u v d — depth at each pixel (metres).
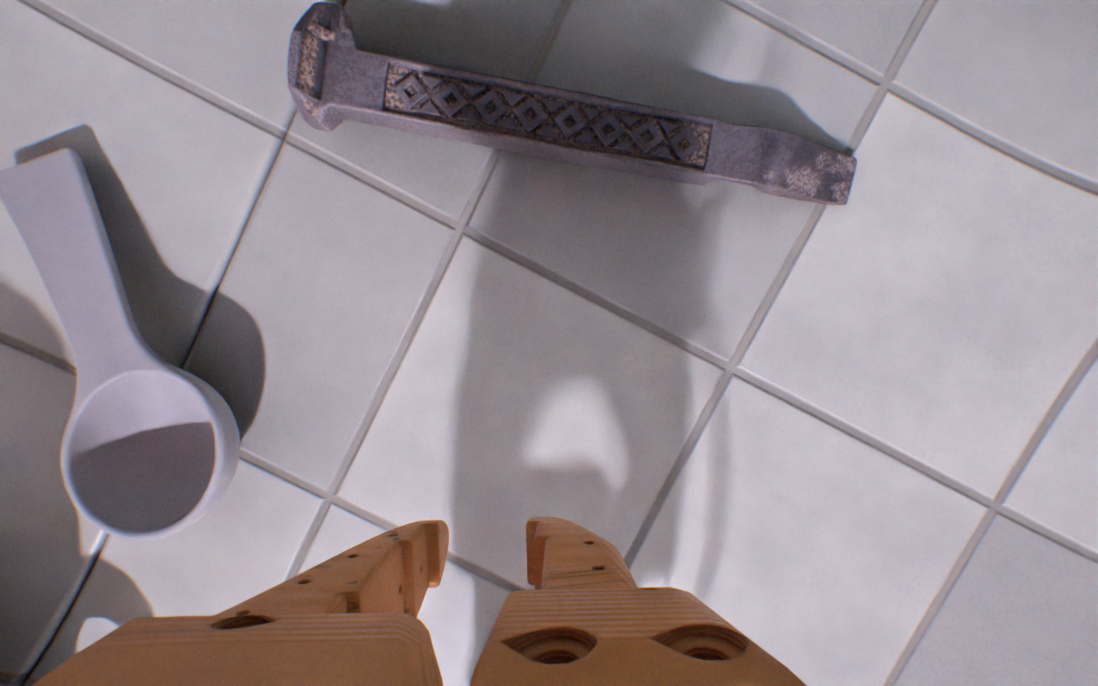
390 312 0.200
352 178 0.196
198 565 0.210
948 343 0.198
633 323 0.199
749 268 0.197
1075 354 0.197
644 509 0.205
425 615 0.210
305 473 0.206
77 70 0.195
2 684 0.215
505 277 0.198
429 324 0.200
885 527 0.204
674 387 0.201
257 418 0.205
